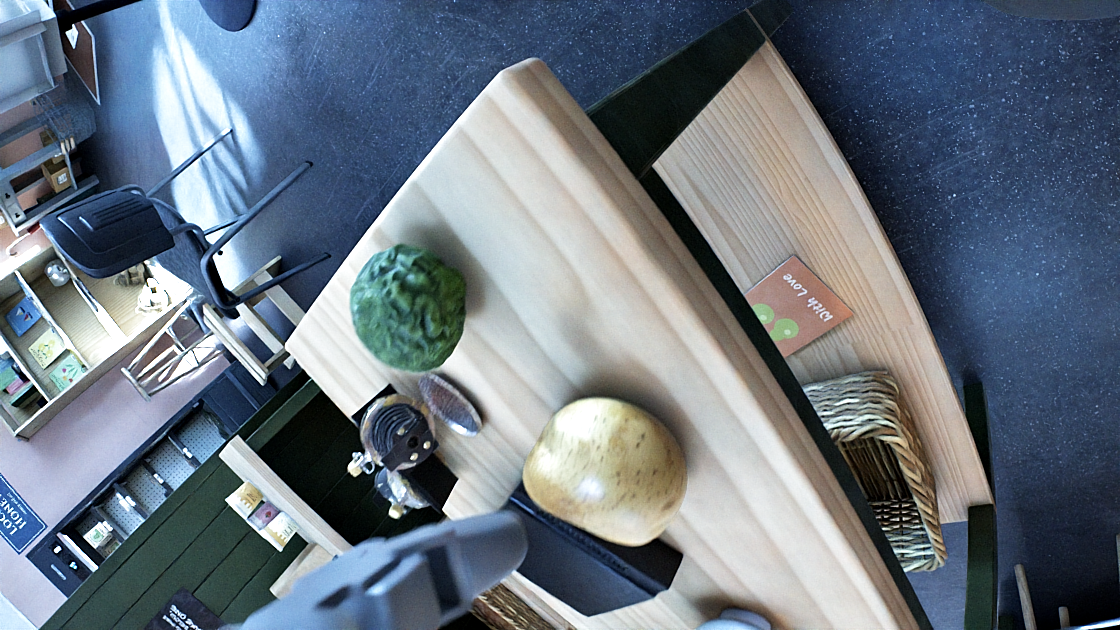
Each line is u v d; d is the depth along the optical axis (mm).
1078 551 960
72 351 2965
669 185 696
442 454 441
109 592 1289
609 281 222
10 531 2561
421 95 1223
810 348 733
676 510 247
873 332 658
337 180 1618
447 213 247
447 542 142
